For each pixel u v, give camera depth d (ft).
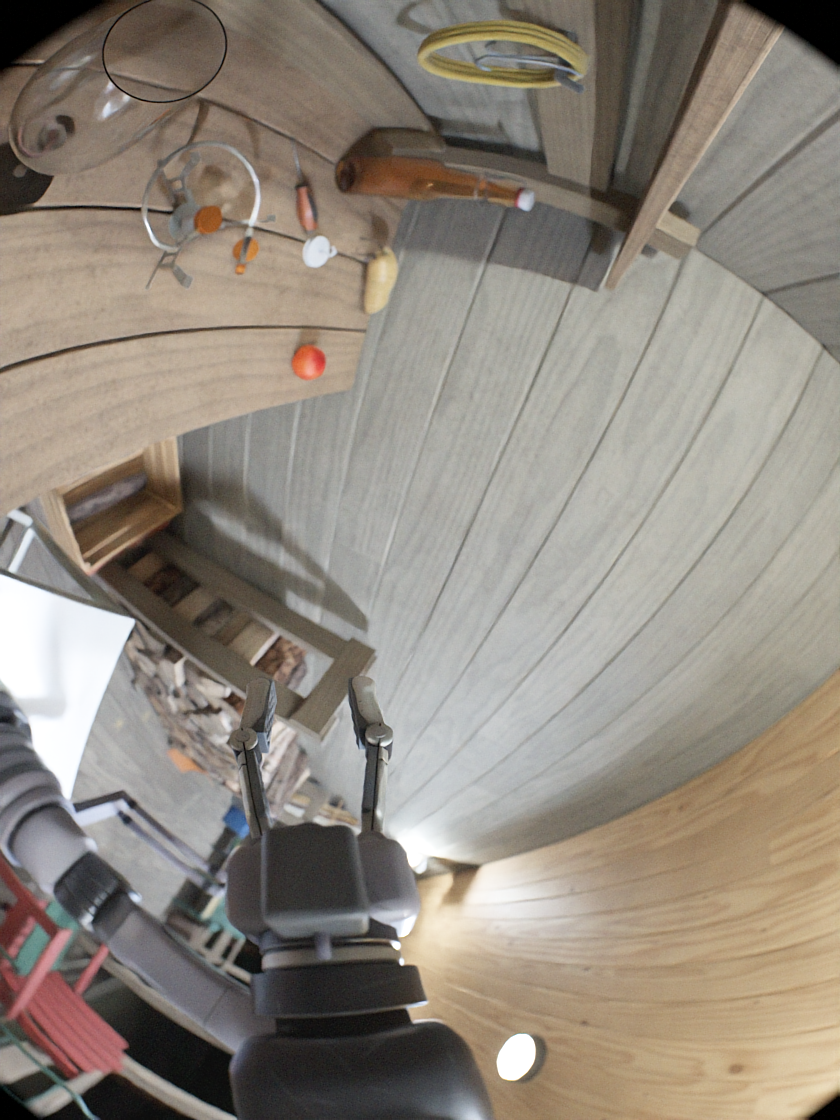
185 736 4.780
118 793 1.490
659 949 1.937
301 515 3.328
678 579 2.359
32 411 0.583
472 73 0.318
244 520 3.667
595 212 1.111
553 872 4.781
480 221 1.556
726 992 0.933
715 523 2.040
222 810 11.087
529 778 4.396
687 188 0.698
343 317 1.778
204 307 0.970
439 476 2.655
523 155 1.020
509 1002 2.848
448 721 4.243
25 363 0.491
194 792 8.362
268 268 1.102
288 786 5.904
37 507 2.345
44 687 1.322
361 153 0.952
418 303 2.000
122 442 0.975
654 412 1.865
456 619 3.332
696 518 2.086
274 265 1.117
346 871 0.208
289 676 4.097
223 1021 0.393
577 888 3.931
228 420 3.026
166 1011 2.990
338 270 1.474
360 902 0.187
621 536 2.381
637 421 1.941
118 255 0.542
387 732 0.470
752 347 1.353
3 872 1.529
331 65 0.361
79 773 3.813
